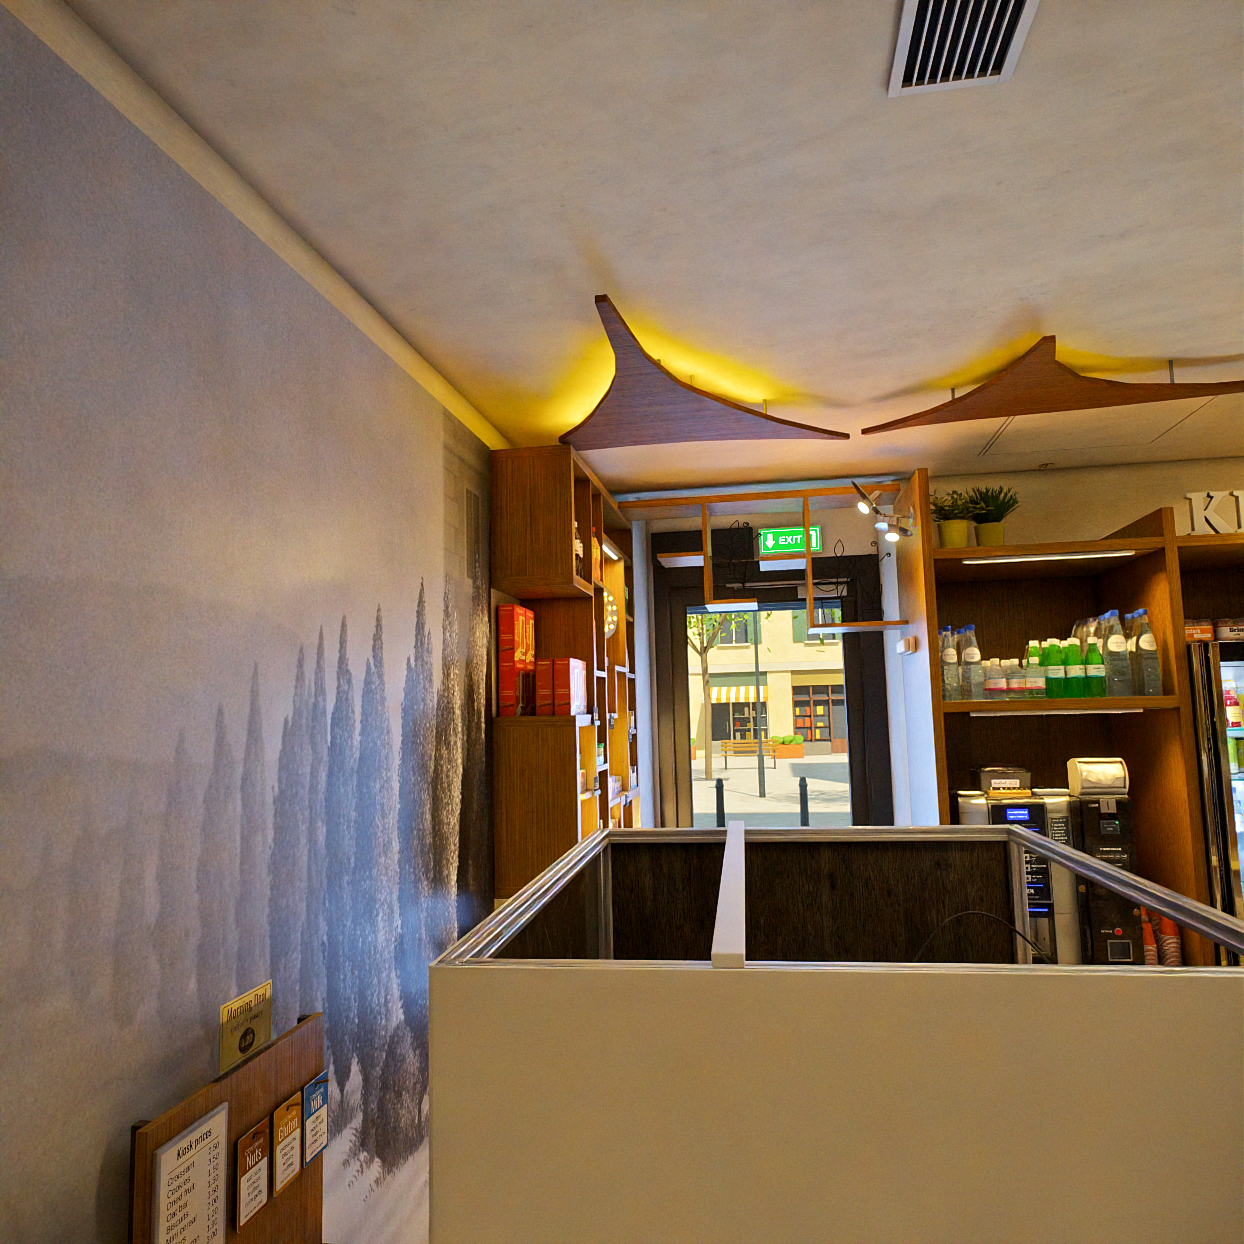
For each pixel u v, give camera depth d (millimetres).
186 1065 1467
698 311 2374
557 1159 958
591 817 3389
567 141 1654
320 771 1937
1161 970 920
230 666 1633
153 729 1424
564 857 1725
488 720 3081
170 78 1466
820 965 965
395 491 2392
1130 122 1641
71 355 1288
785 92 1537
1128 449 3797
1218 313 2471
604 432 3079
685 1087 947
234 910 1613
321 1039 1724
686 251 2062
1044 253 2114
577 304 2315
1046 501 4083
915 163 1749
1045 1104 900
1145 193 1874
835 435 3190
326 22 1357
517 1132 966
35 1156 1168
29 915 1175
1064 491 4074
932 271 2188
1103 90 1553
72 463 1281
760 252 2075
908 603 3848
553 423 3260
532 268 2122
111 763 1331
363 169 1722
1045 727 3970
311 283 1992
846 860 2055
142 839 1389
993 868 2011
